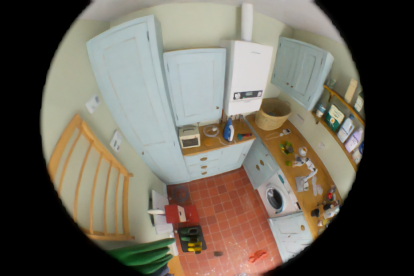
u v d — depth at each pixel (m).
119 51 0.440
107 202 0.366
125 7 0.355
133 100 0.667
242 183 1.673
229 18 0.723
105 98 0.574
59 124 0.189
